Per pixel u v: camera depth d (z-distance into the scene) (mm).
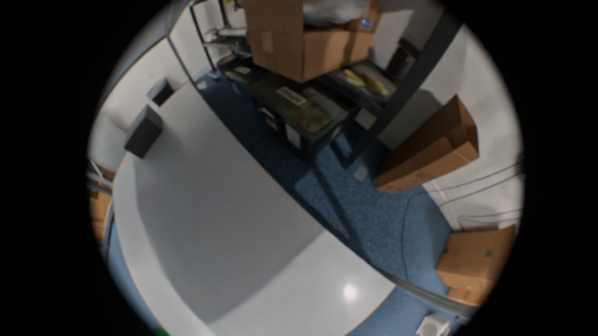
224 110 767
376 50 359
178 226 316
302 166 662
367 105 316
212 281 271
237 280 287
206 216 343
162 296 173
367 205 616
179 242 297
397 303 418
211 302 237
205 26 494
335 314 263
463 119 233
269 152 676
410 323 325
